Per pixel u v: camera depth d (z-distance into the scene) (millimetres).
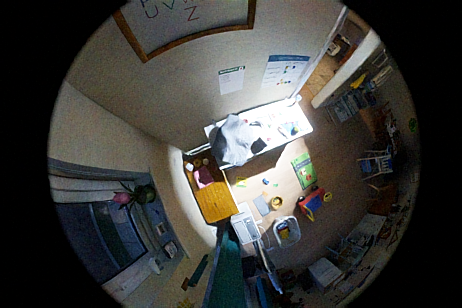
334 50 1828
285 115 962
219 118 962
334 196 1425
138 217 464
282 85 776
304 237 1325
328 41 286
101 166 234
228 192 1058
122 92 288
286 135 937
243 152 903
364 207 1335
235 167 1515
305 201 1284
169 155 916
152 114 538
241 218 943
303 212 1277
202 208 1030
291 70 601
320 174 1491
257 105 988
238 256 794
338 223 1329
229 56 403
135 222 417
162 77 361
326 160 1527
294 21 214
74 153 99
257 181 1485
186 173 1152
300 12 148
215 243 969
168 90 450
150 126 622
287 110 971
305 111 1664
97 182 258
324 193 1250
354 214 1332
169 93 471
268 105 988
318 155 1540
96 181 253
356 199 1387
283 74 632
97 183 256
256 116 968
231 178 1491
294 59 492
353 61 499
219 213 1024
